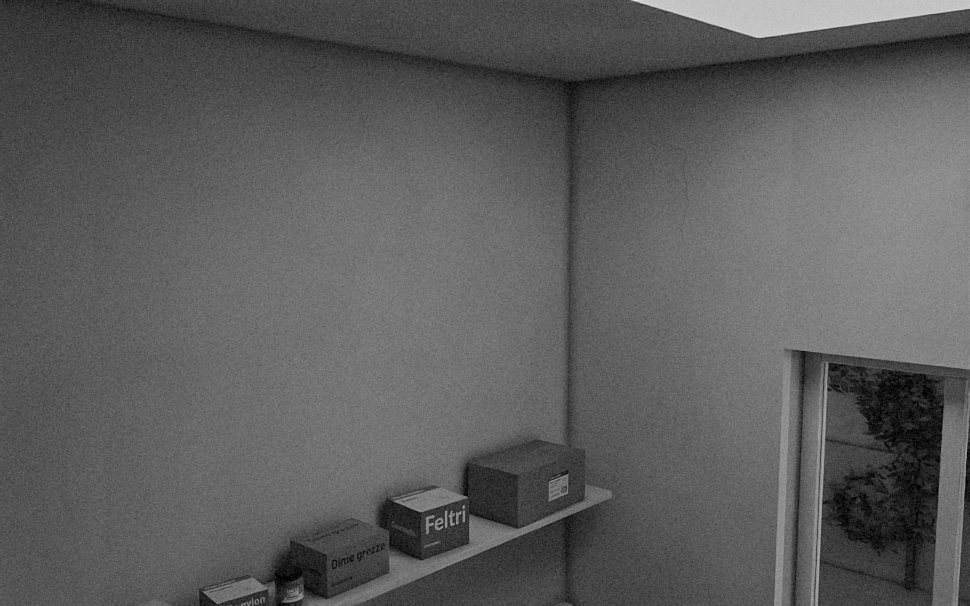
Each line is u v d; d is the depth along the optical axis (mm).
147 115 1851
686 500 2713
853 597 5849
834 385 6253
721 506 2632
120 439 1861
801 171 2383
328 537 2157
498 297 2702
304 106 2135
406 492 2480
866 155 2263
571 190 2919
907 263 2216
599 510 2947
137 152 1841
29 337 1712
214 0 1720
